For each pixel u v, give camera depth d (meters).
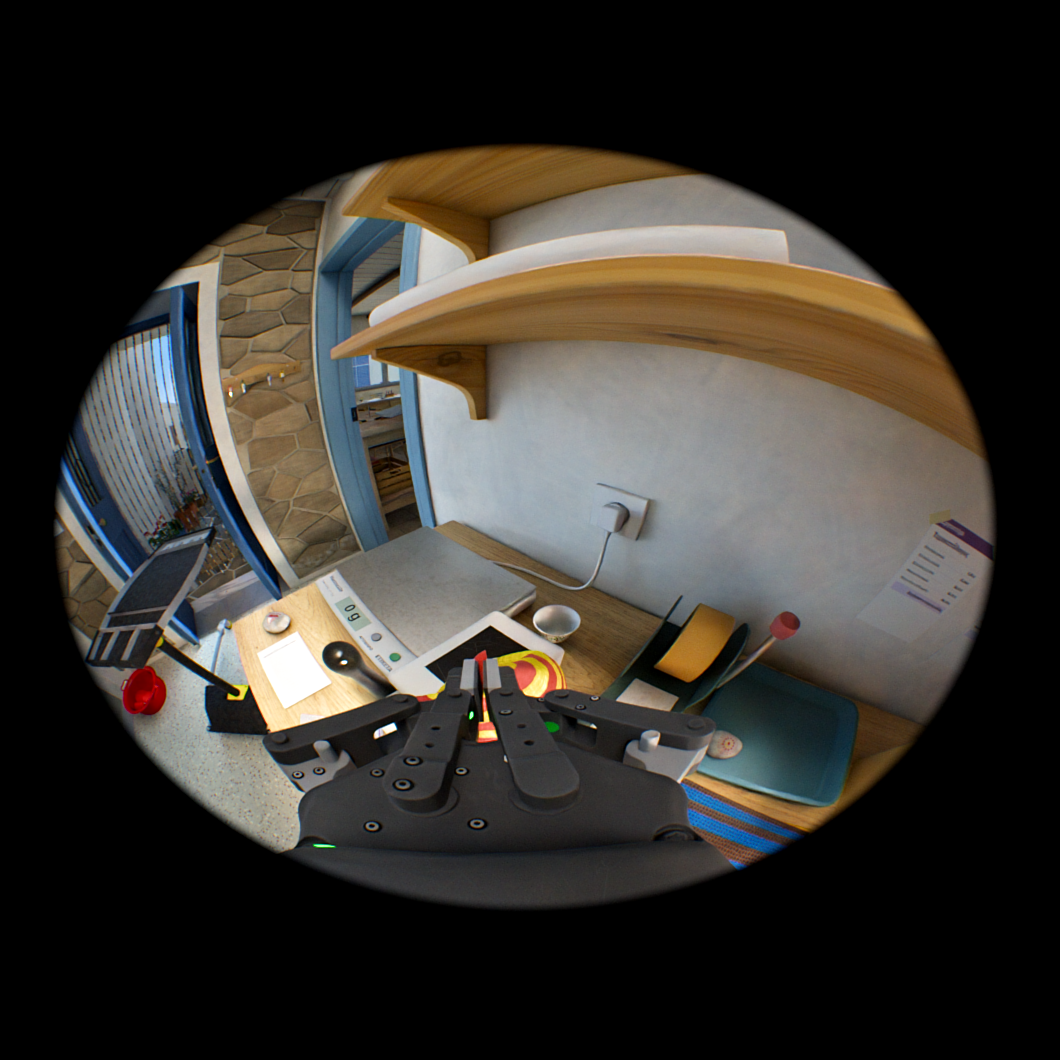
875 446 0.150
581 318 0.175
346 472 1.426
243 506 1.063
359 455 1.437
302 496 1.343
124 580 0.516
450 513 0.780
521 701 0.086
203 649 0.875
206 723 0.505
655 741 0.054
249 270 0.386
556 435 0.447
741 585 0.354
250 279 0.430
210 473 0.820
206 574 1.427
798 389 0.190
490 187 0.121
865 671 0.207
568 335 0.284
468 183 0.106
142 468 1.209
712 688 0.243
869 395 0.120
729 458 0.294
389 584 0.469
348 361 1.086
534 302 0.132
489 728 0.155
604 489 0.431
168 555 0.625
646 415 0.338
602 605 0.507
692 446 0.319
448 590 0.465
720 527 0.344
